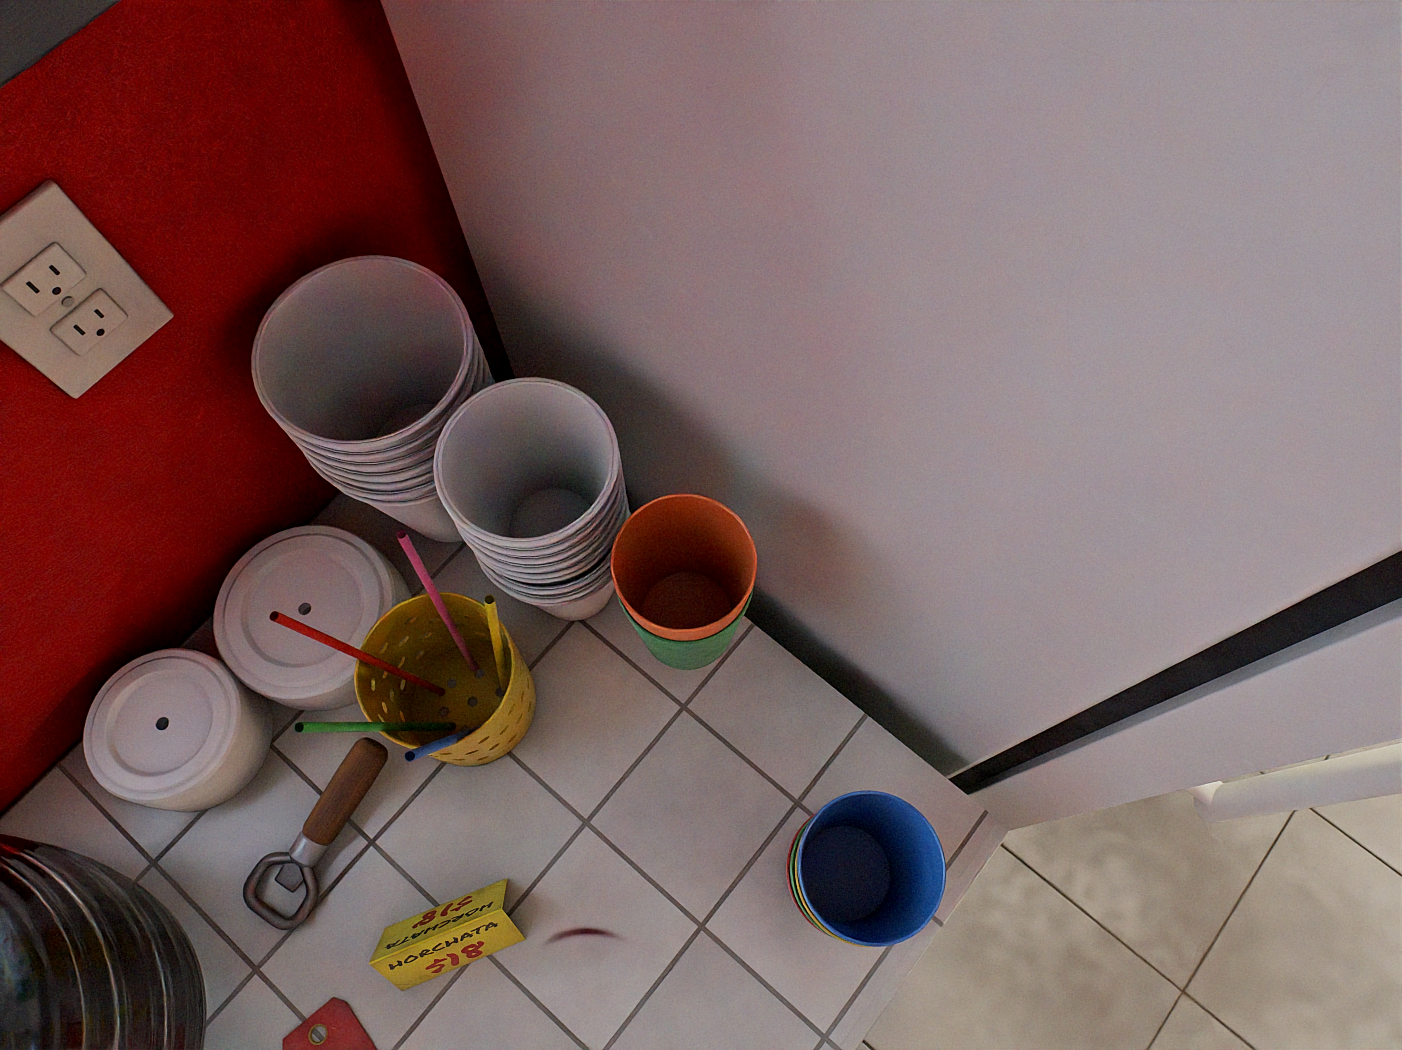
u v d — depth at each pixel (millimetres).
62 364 542
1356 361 271
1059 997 1458
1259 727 452
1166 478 363
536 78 450
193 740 717
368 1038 699
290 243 626
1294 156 239
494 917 680
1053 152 286
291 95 557
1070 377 356
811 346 465
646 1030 703
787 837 747
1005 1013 1451
